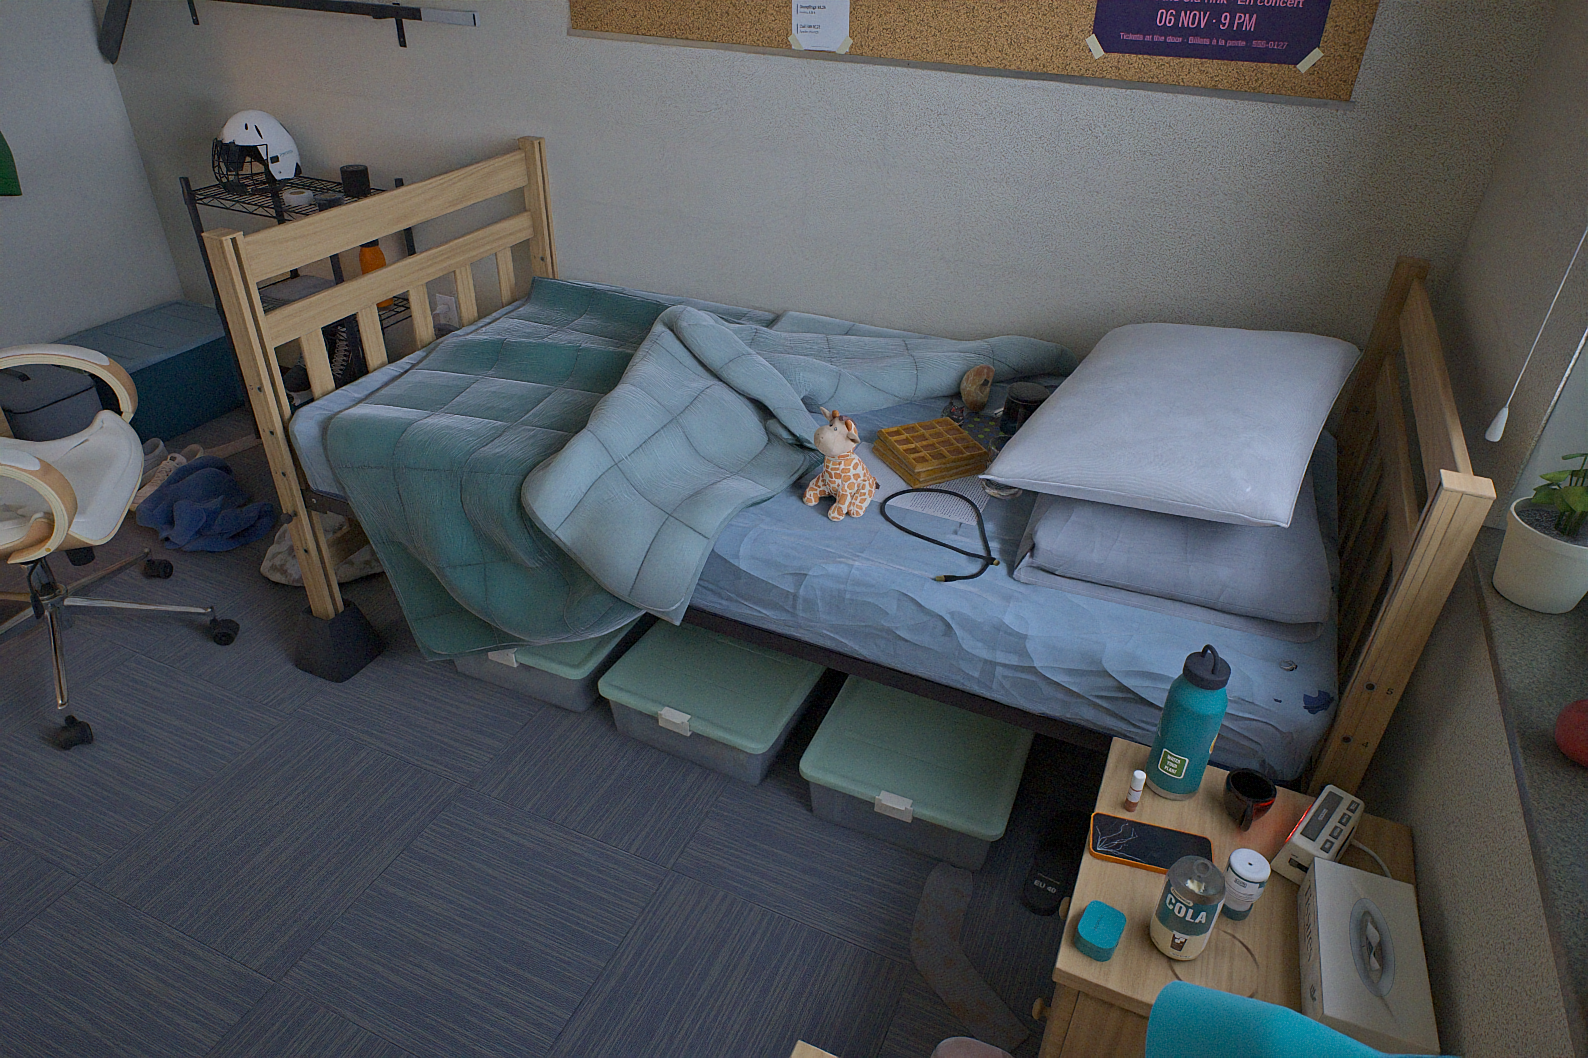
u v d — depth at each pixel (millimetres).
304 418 2097
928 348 2348
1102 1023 1210
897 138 2355
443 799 2112
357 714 2316
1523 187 1681
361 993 1744
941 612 1627
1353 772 1460
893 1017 1734
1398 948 1129
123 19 3092
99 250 3391
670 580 1755
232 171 3019
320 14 2851
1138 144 2151
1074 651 1559
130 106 3342
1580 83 1517
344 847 2002
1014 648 1598
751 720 2127
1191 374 1725
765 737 2080
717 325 2125
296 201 2869
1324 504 1913
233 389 3549
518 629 1972
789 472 1913
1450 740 1325
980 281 2442
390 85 2871
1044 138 2223
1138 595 1653
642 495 1818
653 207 2713
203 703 2333
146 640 2515
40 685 2369
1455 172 1947
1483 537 1356
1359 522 1919
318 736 2255
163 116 3301
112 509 2219
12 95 3046
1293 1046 525
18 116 3074
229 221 3416
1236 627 1588
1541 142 1643
